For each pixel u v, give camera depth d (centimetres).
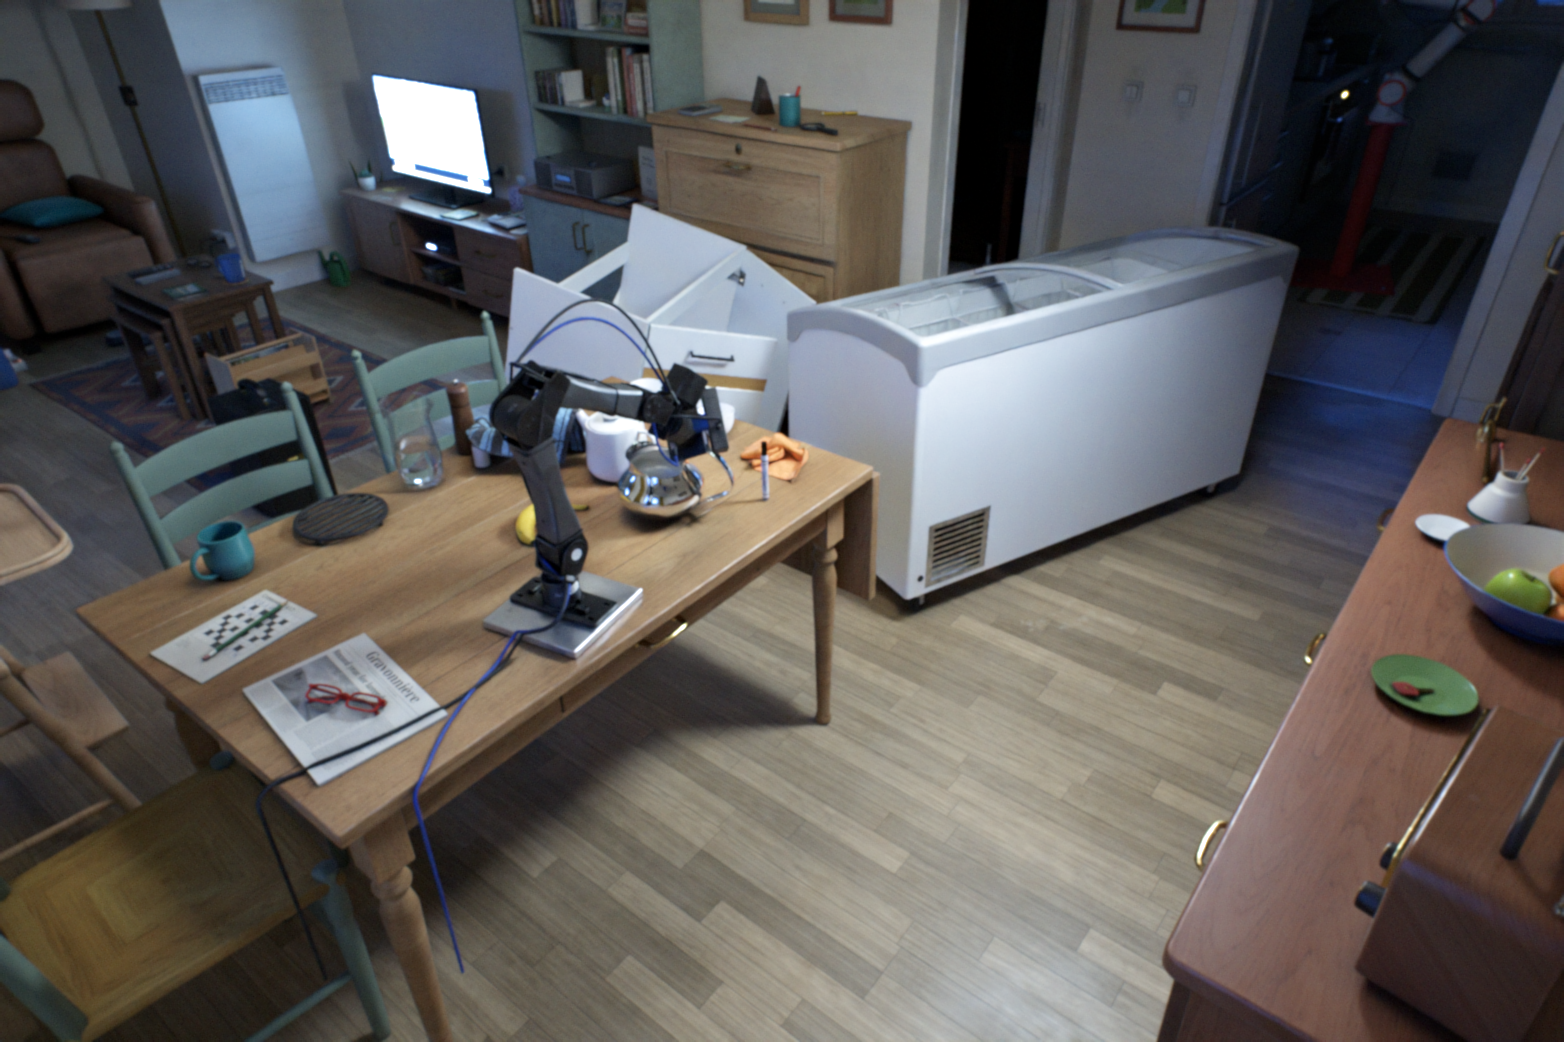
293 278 562.0
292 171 536.3
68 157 559.9
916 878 219.4
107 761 254.1
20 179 507.7
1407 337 477.5
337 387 445.6
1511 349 384.5
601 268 357.3
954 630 293.0
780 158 347.2
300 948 207.9
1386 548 170.2
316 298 547.1
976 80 672.7
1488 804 99.3
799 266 364.2
